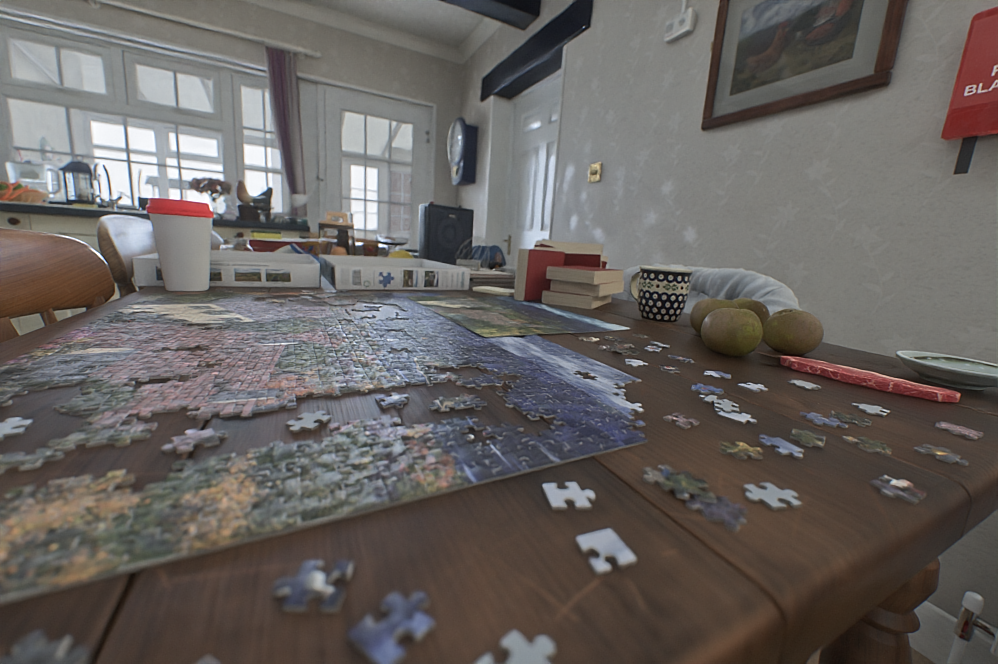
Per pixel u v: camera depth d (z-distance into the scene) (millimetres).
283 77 2791
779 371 442
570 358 428
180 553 141
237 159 3009
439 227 1306
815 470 233
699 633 128
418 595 131
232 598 128
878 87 988
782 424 296
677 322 722
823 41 1089
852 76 1034
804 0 1127
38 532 146
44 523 150
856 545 174
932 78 913
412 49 3245
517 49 2565
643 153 1679
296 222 2869
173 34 2587
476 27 2986
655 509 187
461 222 1358
